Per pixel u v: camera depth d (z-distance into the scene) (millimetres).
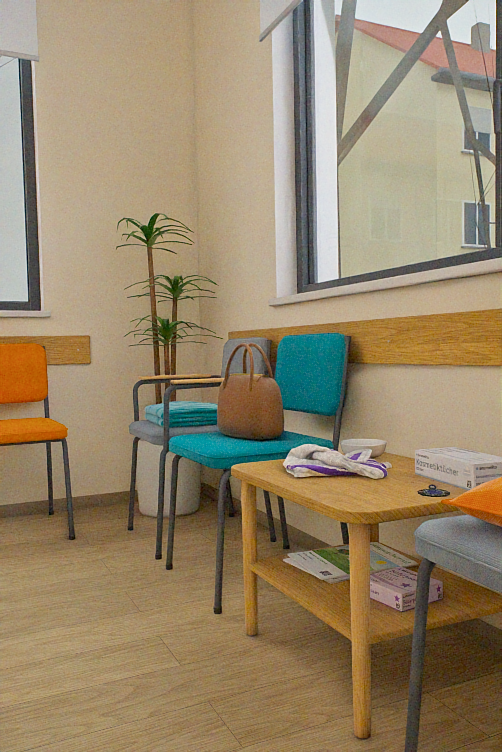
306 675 1548
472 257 1805
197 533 2762
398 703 1420
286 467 1636
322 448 1627
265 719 1369
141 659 1646
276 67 2634
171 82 3381
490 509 992
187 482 3056
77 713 1408
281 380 2407
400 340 1928
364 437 2142
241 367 2747
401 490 1420
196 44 3371
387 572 1544
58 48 3142
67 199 3183
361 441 1897
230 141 3029
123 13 3266
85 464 3263
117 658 1654
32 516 3115
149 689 1500
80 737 1321
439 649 1667
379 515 1245
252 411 2087
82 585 2176
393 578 1503
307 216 2661
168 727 1348
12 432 2600
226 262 3128
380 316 2038
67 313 3201
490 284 1624
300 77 2625
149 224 3085
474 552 966
